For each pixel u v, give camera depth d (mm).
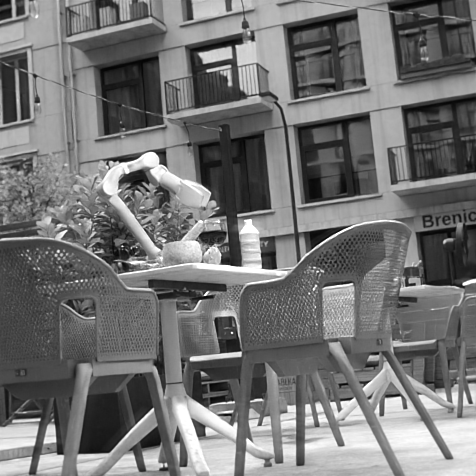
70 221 5292
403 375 3398
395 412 6405
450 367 11729
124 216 3847
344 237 3062
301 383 3594
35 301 2841
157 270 3290
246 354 3263
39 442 4162
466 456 3349
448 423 4963
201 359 4004
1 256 2854
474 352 11641
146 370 3104
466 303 5302
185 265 3238
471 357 11648
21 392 3058
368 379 8932
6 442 6953
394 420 5621
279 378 9223
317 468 3453
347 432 5048
